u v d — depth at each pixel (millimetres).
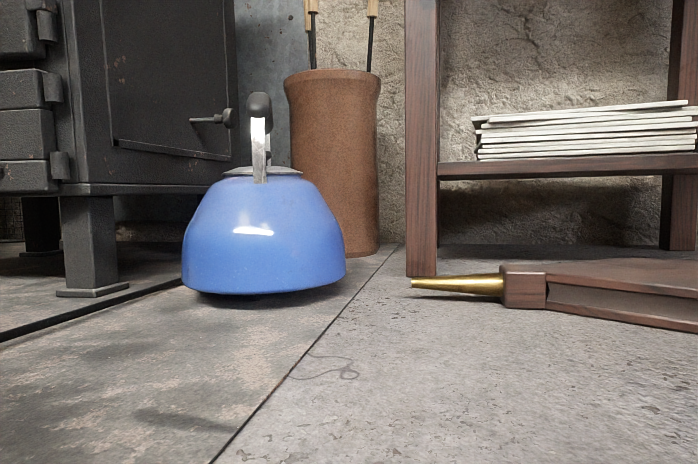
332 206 820
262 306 495
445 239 1060
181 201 1180
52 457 218
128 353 357
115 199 1223
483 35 996
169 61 670
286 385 299
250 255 450
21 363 342
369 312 475
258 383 295
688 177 860
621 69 947
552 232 1004
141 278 678
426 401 273
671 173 792
